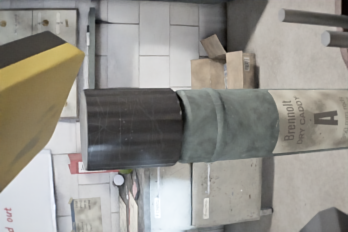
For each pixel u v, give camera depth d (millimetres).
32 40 56
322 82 1841
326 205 1820
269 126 340
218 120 326
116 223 2673
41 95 55
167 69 2700
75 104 2501
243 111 335
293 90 369
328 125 360
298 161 2045
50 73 54
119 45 2589
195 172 2059
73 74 64
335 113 363
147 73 2660
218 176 2101
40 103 57
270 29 2263
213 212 2110
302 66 1989
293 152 367
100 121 296
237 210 2153
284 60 2143
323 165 1847
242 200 2157
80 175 2576
